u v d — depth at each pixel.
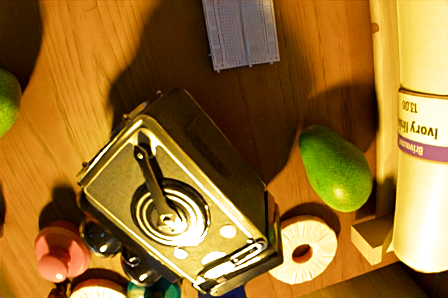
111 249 0.212
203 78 0.206
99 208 0.172
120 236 0.189
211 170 0.166
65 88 0.174
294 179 0.280
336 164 0.227
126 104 0.198
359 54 0.226
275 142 0.254
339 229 0.331
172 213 0.164
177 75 0.199
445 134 0.189
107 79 0.182
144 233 0.177
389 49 0.215
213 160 0.171
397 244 0.292
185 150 0.149
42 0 0.129
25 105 0.167
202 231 0.179
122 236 0.189
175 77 0.199
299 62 0.218
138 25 0.168
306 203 0.299
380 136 0.267
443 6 0.137
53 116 0.181
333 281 0.377
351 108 0.254
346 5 0.197
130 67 0.184
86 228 0.202
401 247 0.285
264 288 0.349
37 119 0.177
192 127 0.160
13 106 0.138
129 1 0.155
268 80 0.221
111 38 0.166
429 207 0.234
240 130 0.239
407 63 0.186
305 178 0.283
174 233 0.178
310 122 0.252
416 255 0.271
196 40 0.187
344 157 0.226
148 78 0.193
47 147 0.192
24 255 0.233
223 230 0.184
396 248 0.296
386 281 0.570
